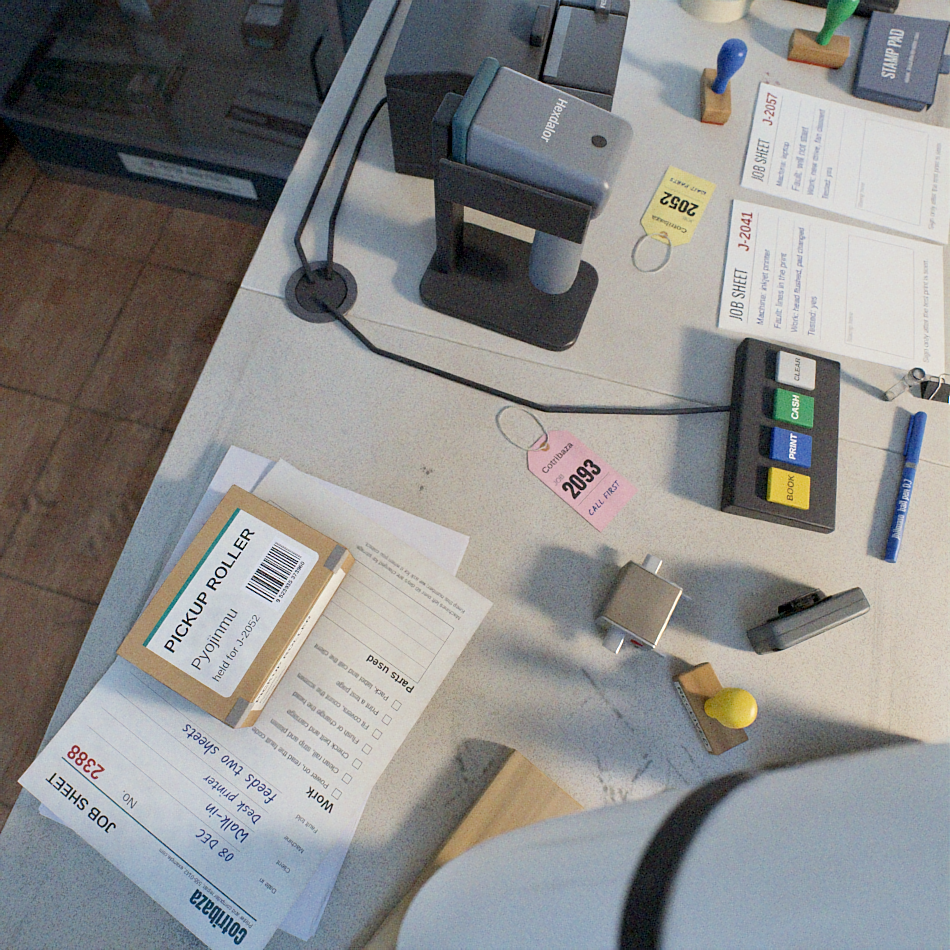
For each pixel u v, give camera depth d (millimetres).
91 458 1520
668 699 516
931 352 617
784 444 558
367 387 597
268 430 582
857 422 594
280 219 653
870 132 703
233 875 463
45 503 1484
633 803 189
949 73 732
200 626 474
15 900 465
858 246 654
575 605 538
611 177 442
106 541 1459
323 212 657
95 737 491
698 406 597
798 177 680
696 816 149
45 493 1491
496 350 612
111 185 1726
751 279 639
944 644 533
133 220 1731
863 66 716
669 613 508
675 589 514
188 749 490
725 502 555
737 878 125
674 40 742
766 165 684
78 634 1394
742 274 640
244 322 616
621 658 526
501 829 471
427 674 510
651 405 596
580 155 441
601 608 528
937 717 514
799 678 523
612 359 610
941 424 595
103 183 1727
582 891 158
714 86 687
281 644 471
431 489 567
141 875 461
